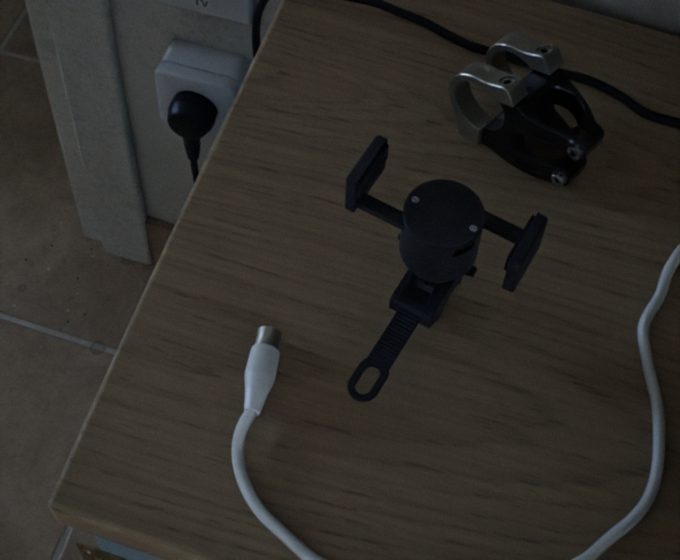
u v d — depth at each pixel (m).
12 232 1.296
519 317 0.657
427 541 0.589
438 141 0.718
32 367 1.212
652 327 0.655
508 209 0.694
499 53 0.710
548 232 0.686
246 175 0.702
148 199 1.187
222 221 0.685
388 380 0.635
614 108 0.736
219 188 0.697
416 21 0.759
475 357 0.644
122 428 0.617
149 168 1.139
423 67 0.749
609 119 0.731
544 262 0.676
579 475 0.609
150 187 1.167
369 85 0.740
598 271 0.673
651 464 0.613
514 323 0.655
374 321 0.654
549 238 0.684
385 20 0.769
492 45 0.701
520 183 0.704
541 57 0.672
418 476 0.607
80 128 1.097
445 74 0.746
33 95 1.397
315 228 0.684
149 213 1.209
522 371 0.640
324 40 0.758
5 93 1.398
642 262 0.677
